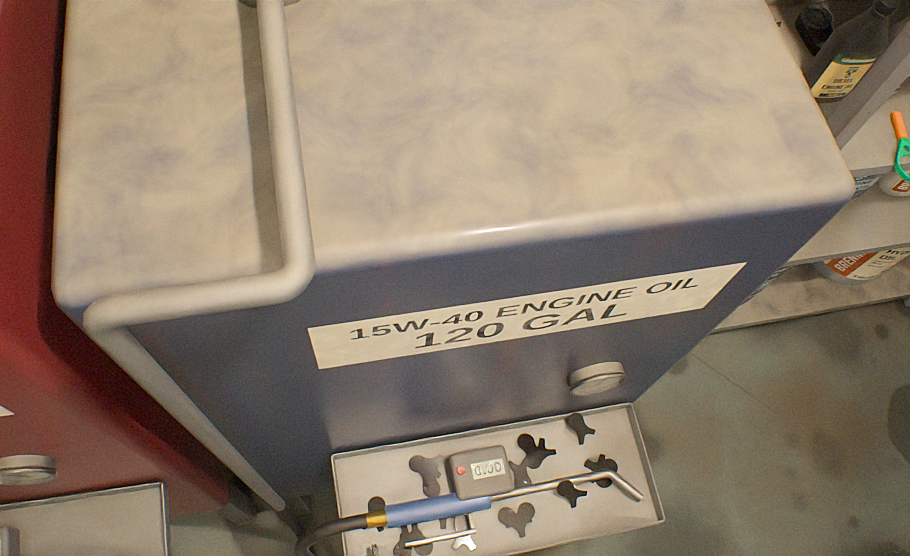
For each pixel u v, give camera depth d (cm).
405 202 60.1
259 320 64.0
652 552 189.8
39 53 76.0
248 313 62.2
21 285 64.5
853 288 214.0
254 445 103.3
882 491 200.6
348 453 115.5
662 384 209.8
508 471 113.9
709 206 62.5
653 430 203.9
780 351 216.8
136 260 56.2
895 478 202.4
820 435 206.5
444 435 117.7
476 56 67.1
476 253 60.3
